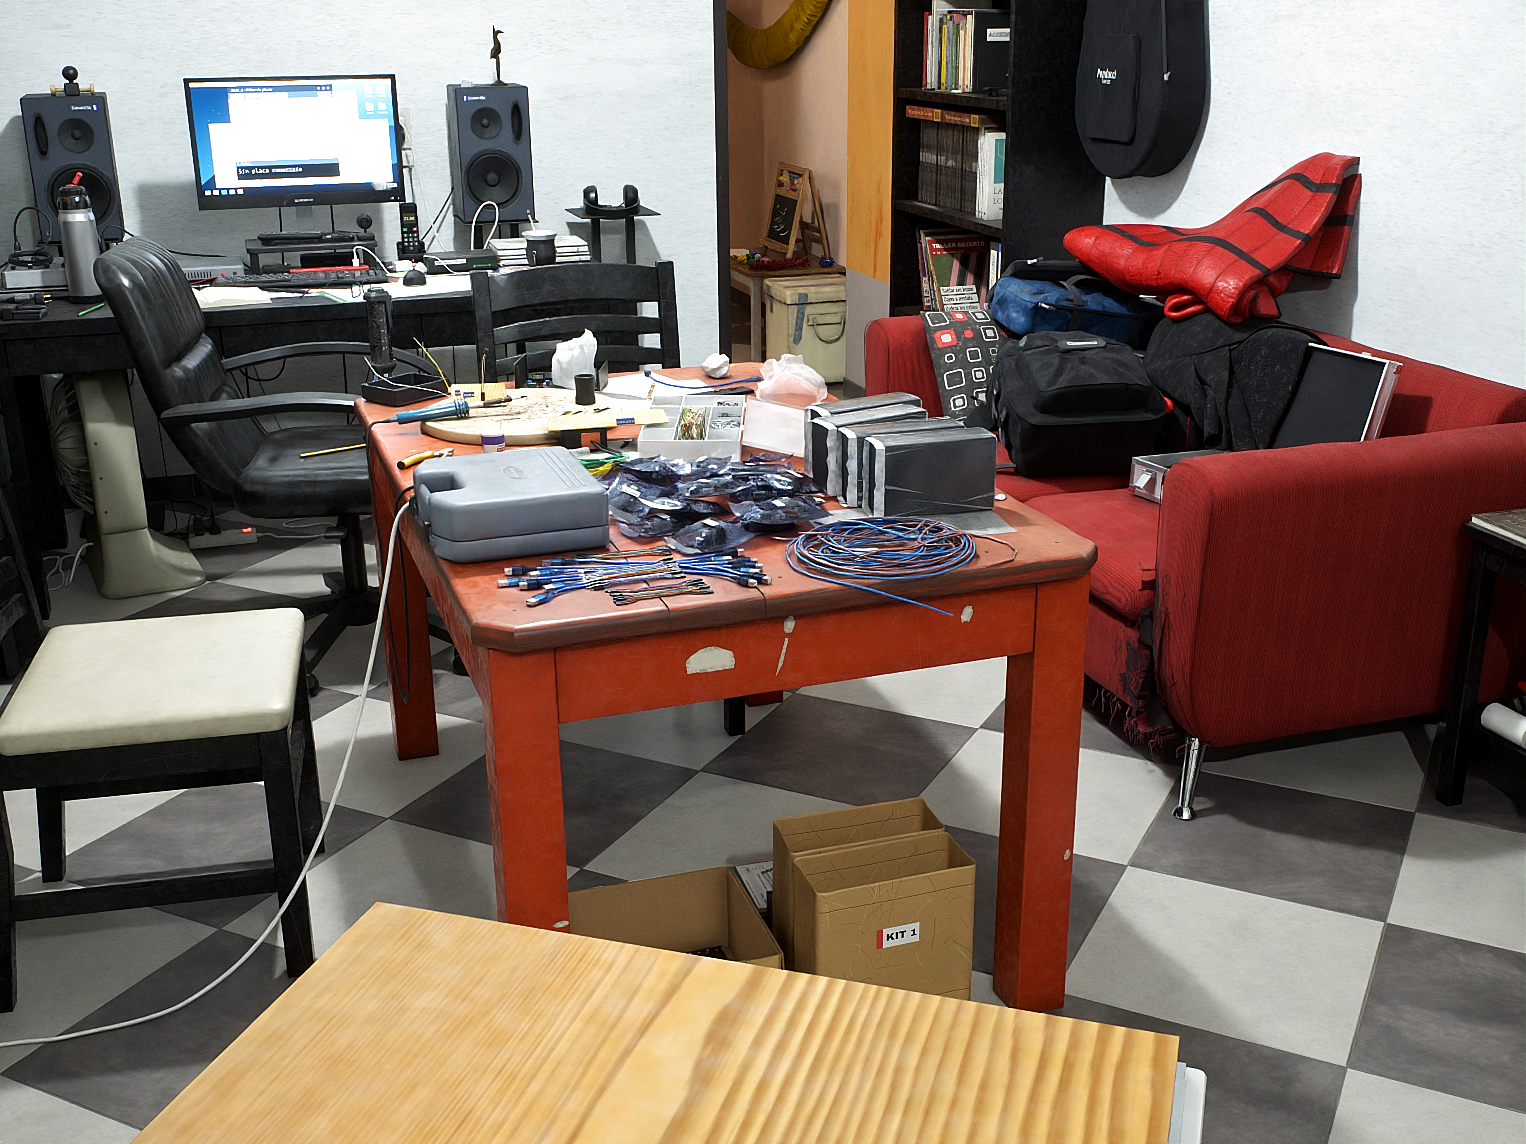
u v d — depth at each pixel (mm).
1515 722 2935
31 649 2706
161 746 2396
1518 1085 2278
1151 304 4130
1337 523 2895
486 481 2236
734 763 3270
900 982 2378
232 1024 2441
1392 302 3628
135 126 4722
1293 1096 2259
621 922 2548
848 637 2135
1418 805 3074
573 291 3479
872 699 3566
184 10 4668
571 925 2522
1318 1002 2471
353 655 3836
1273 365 3529
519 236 5168
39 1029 2434
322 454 3641
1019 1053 1074
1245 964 2571
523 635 1944
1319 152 3810
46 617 4073
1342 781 3171
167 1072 2332
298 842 2485
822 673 2139
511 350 5275
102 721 2363
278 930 2690
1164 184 4451
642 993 1142
